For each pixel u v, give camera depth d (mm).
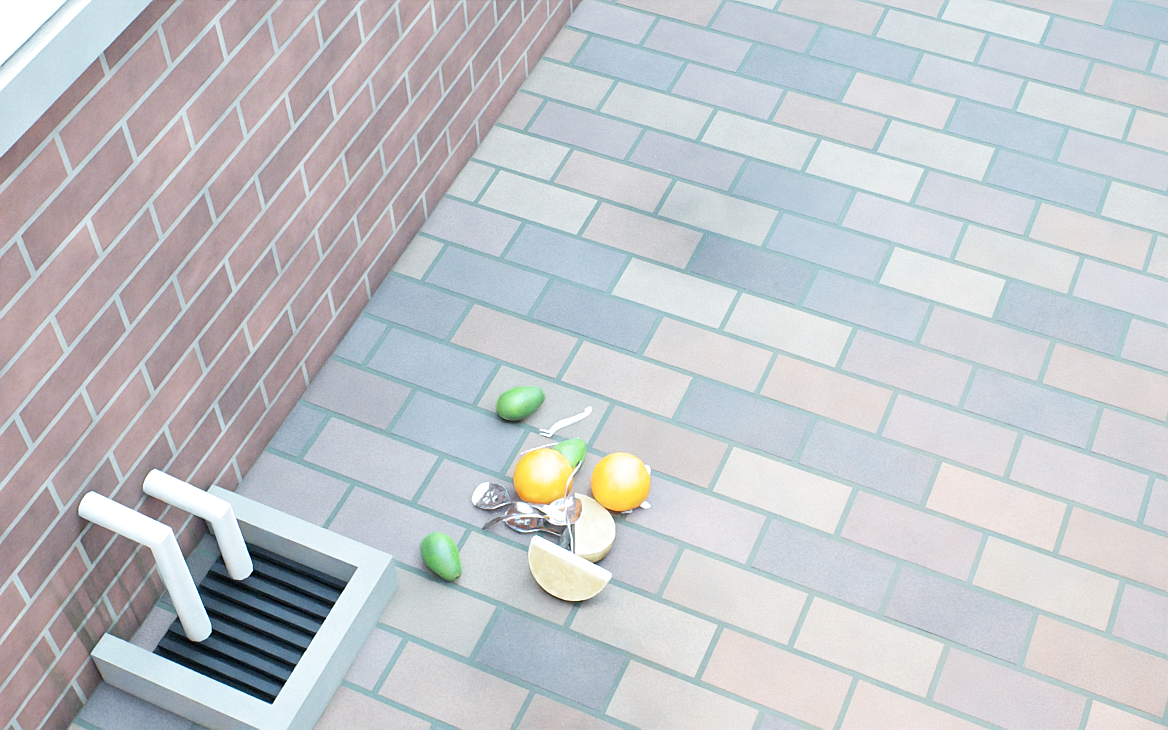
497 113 3278
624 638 2527
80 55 1898
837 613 2545
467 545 2644
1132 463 2713
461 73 3049
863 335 2907
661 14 3497
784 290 2980
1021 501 2670
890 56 3390
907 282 2985
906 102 3297
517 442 2776
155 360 2353
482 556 2629
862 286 2982
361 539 2657
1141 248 3024
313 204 2659
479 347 2912
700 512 2673
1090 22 3443
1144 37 3409
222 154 2347
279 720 2352
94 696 2486
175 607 2398
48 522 2225
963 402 2806
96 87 2021
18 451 2109
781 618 2542
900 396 2816
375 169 2834
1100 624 2520
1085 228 3060
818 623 2535
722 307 2958
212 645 2509
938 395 2815
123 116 2093
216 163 2340
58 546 2268
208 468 2606
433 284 3013
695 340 2909
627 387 2845
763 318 2938
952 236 3056
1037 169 3164
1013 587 2567
